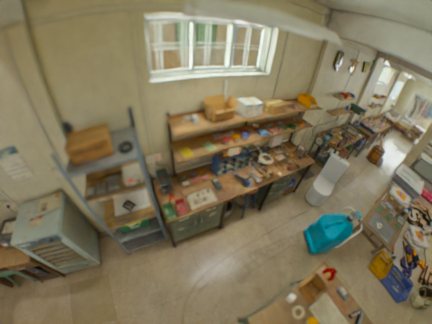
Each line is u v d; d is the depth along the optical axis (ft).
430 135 8.798
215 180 7.027
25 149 3.815
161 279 6.349
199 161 7.644
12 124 3.252
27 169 4.146
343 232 6.205
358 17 4.465
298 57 6.288
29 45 2.441
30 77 2.795
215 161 7.031
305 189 10.608
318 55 6.666
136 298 5.621
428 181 9.514
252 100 5.714
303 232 8.277
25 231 3.772
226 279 6.532
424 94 15.305
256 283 6.401
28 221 4.038
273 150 9.001
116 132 4.853
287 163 8.234
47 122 3.605
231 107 5.616
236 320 5.262
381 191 10.551
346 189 10.682
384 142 16.754
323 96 8.860
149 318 5.106
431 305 3.969
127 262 6.714
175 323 5.077
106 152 3.955
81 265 5.595
